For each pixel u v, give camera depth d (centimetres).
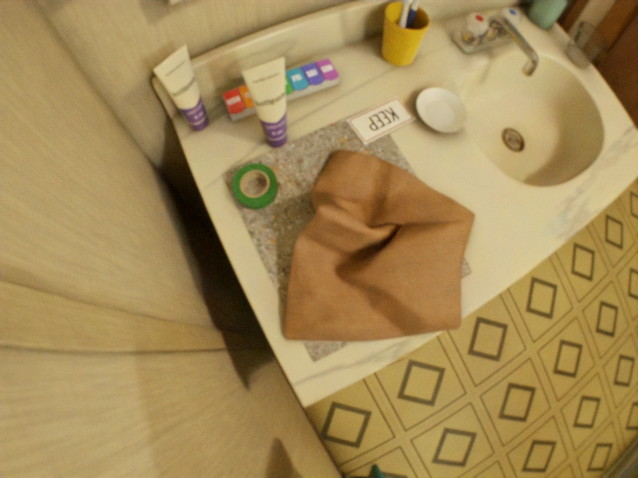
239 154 55.9
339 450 116.9
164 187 72.5
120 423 18.8
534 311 129.9
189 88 47.9
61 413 13.8
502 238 52.7
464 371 124.3
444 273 46.1
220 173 55.1
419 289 46.5
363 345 48.6
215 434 33.4
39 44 26.9
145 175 59.4
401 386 123.2
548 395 120.3
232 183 54.5
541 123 73.8
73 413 14.8
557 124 73.0
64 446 12.5
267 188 52.2
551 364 123.8
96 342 20.4
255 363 79.4
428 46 62.6
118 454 16.5
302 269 48.7
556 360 124.2
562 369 123.0
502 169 70.4
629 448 107.2
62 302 18.4
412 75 60.4
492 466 113.2
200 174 55.0
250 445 42.1
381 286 47.4
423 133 57.2
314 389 47.0
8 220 16.2
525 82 72.7
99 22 36.3
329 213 44.6
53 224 22.0
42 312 15.8
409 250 45.7
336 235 47.4
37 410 12.1
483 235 52.8
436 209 52.0
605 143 58.4
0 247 14.6
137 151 60.2
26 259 17.0
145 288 36.5
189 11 43.2
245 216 53.1
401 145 56.5
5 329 12.0
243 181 52.9
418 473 113.8
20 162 19.5
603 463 108.4
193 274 63.6
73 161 29.7
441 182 55.0
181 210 81.3
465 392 122.1
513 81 72.6
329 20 54.0
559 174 68.9
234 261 51.5
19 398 11.3
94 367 19.5
